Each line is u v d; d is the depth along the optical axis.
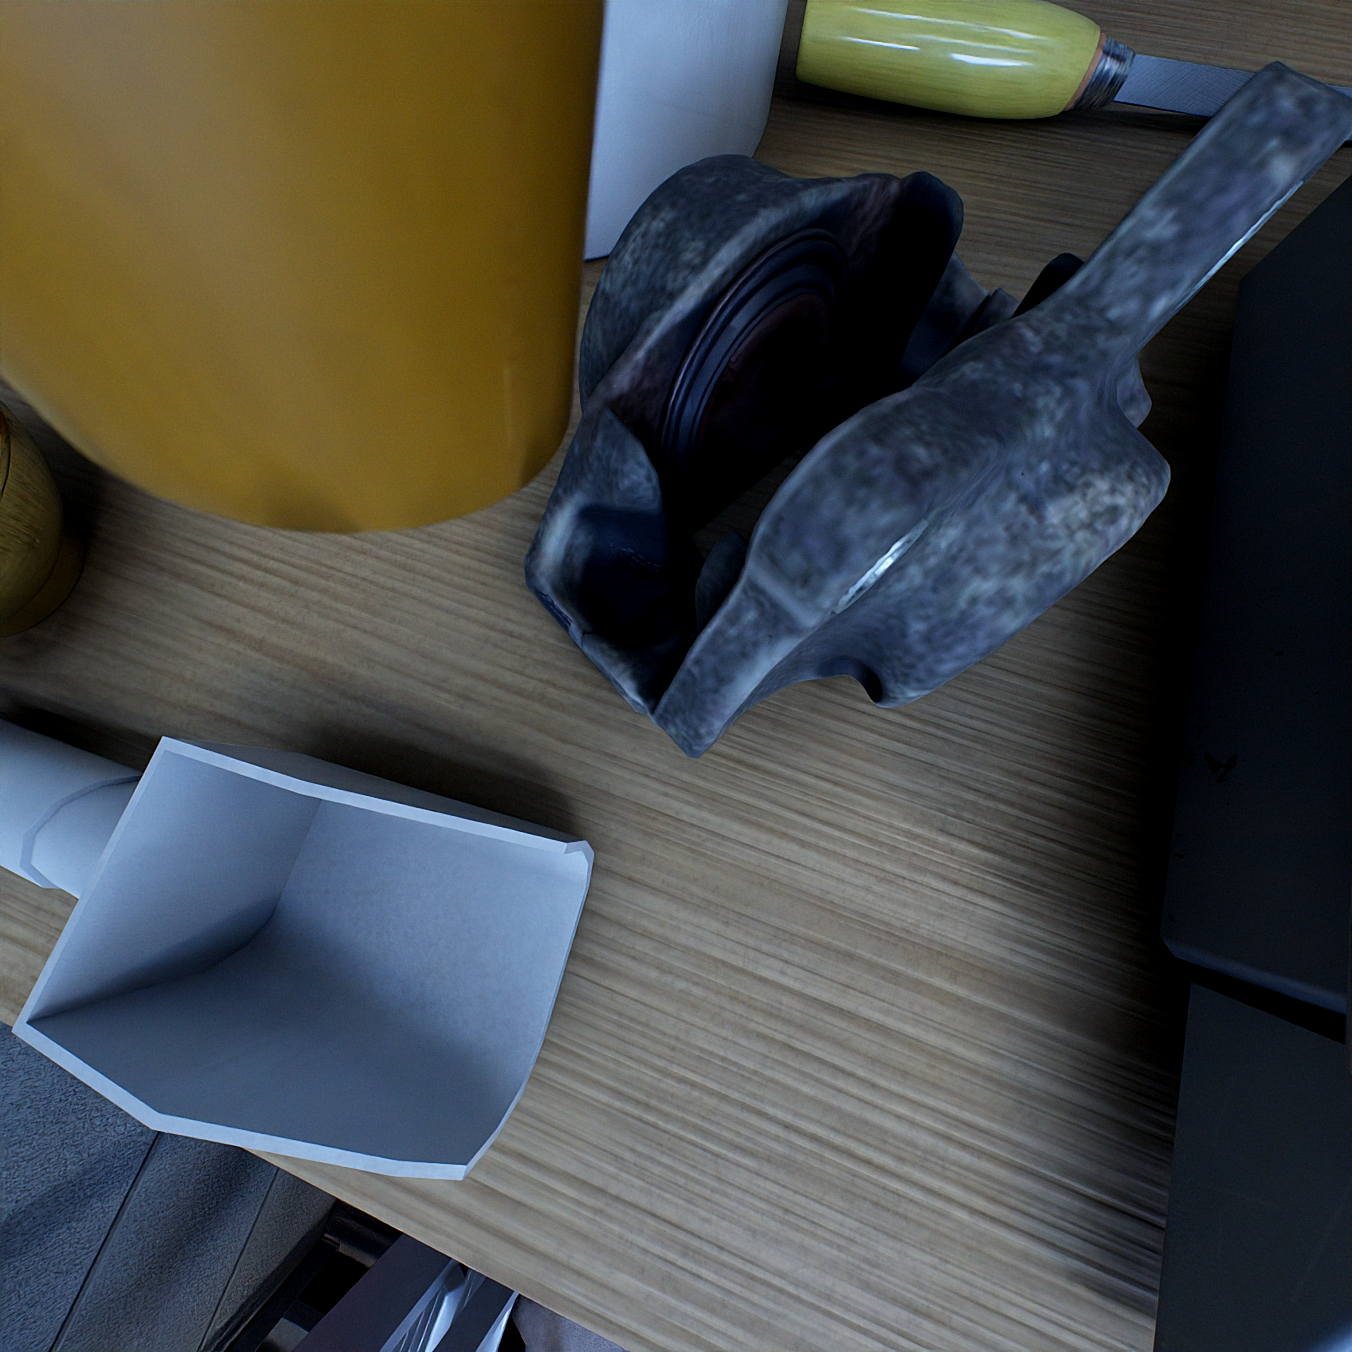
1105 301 0.071
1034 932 0.130
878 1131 0.122
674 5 0.135
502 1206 0.122
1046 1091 0.122
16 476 0.137
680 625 0.123
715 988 0.131
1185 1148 0.104
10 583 0.141
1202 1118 0.103
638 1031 0.129
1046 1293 0.113
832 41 0.185
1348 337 0.119
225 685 0.159
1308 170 0.060
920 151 0.200
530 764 0.148
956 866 0.135
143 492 0.178
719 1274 0.116
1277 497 0.123
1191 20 0.211
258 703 0.157
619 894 0.138
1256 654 0.116
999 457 0.062
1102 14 0.214
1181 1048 0.123
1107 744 0.141
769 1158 0.121
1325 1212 0.082
